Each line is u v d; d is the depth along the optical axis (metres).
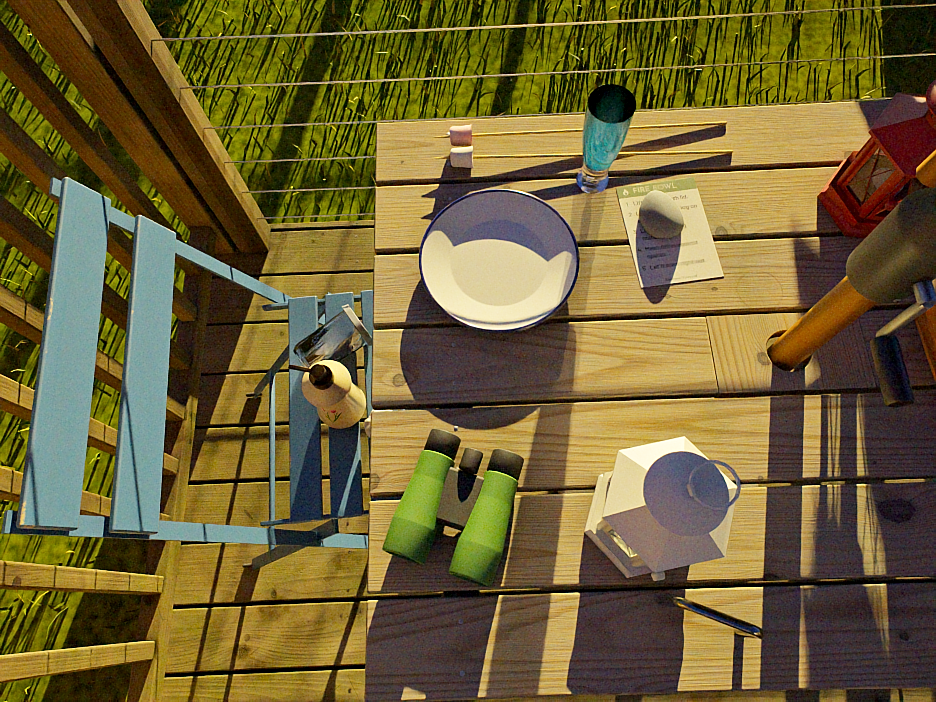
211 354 1.623
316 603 1.421
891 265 0.576
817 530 0.749
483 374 0.821
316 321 1.111
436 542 0.752
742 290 0.853
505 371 0.822
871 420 0.791
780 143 0.930
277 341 1.631
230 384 1.595
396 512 0.731
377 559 0.747
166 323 0.897
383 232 0.894
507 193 0.887
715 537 0.611
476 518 0.722
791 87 1.897
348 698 1.356
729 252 0.873
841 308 0.677
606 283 0.861
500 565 0.742
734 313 0.852
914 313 0.583
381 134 0.950
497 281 0.854
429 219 0.899
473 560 0.700
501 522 0.722
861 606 0.721
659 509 0.575
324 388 0.919
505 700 1.349
